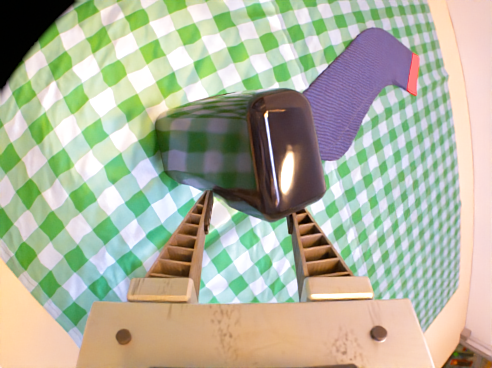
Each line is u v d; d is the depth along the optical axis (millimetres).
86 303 252
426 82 453
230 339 103
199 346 99
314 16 283
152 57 207
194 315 107
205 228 164
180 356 95
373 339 109
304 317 113
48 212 200
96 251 245
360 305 119
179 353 96
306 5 270
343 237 459
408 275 638
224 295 361
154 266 131
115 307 103
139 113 224
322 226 423
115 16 162
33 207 188
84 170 211
